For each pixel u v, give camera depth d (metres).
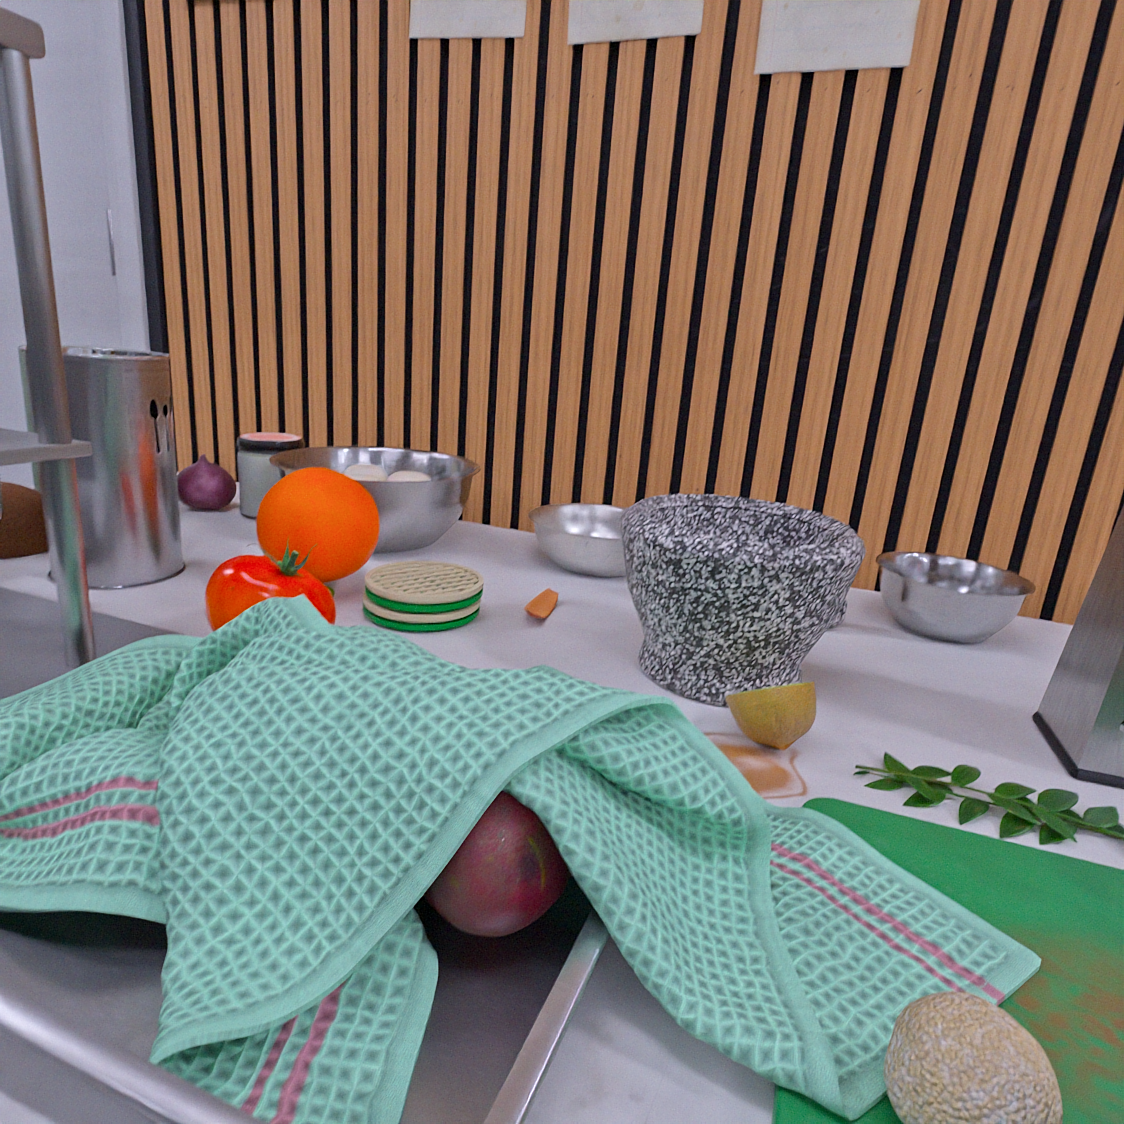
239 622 0.390
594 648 0.578
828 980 0.266
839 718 0.497
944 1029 0.209
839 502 0.847
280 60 0.948
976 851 0.351
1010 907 0.315
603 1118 0.228
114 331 1.155
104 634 0.489
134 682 0.398
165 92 1.017
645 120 0.830
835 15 0.735
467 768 0.262
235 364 1.102
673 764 0.300
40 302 0.383
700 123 0.801
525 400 0.959
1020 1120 0.192
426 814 0.260
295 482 0.605
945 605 0.626
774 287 0.826
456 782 0.260
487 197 0.900
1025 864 0.344
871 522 0.840
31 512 0.683
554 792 0.261
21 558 0.671
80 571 0.428
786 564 0.443
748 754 0.441
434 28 0.871
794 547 0.450
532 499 0.977
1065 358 0.750
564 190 0.874
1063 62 0.685
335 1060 0.234
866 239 0.784
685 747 0.310
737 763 0.430
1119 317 0.717
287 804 0.270
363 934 0.250
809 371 0.824
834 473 0.841
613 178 0.845
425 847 0.256
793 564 0.444
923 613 0.640
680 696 0.510
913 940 0.287
